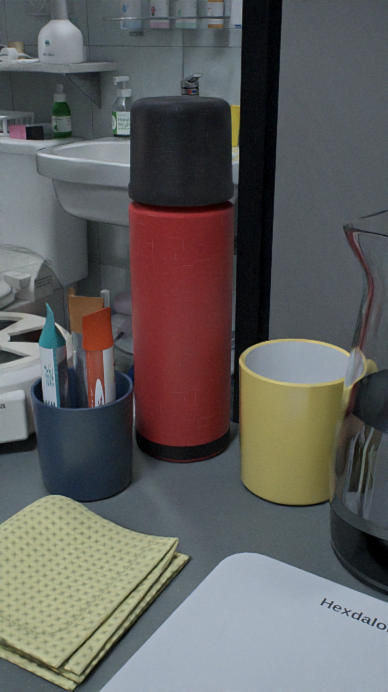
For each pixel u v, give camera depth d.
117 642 0.408
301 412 0.492
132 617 0.417
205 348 0.545
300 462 0.508
